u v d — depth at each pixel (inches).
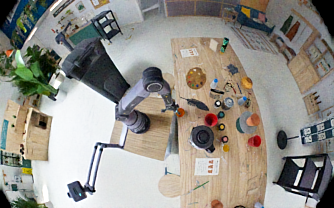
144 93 17.08
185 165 30.00
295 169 28.02
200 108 35.96
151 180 54.40
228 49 44.95
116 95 69.56
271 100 58.93
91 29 103.63
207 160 29.41
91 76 45.80
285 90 58.48
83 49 36.67
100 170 59.60
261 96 61.88
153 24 116.62
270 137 49.92
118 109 22.93
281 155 42.15
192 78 40.71
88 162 62.60
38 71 49.61
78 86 94.57
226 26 100.05
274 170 39.97
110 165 60.46
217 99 36.26
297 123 45.19
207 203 23.62
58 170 61.42
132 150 34.57
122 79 68.21
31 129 52.30
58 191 51.95
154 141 34.79
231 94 36.08
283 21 47.36
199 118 34.85
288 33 48.37
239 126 30.51
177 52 47.54
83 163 62.60
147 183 53.89
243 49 81.48
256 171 24.03
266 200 32.15
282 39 61.24
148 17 130.52
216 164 28.38
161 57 87.87
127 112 22.43
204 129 23.21
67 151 68.07
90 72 44.20
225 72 39.96
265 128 53.20
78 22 97.52
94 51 40.11
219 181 26.03
